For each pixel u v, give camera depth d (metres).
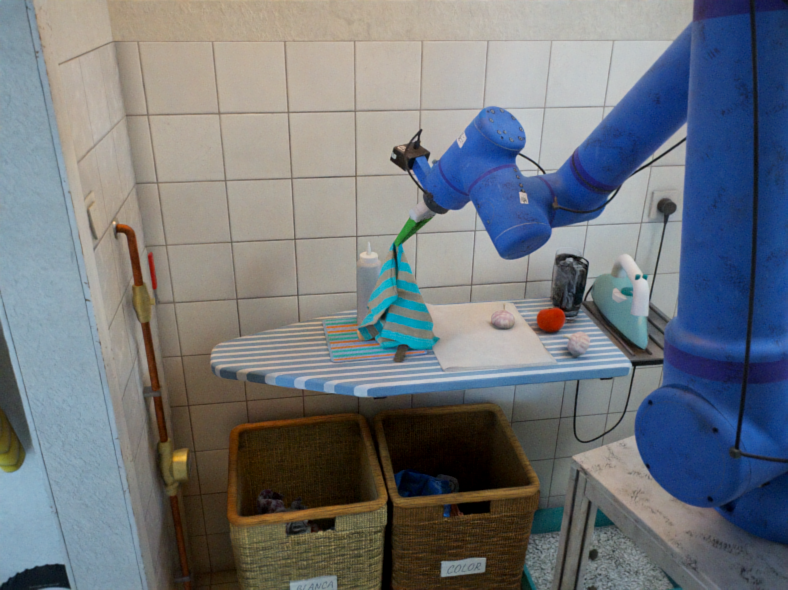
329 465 1.896
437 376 1.399
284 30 1.440
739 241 0.765
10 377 1.670
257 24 1.427
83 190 1.108
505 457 1.823
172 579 1.663
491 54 1.529
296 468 1.878
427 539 1.597
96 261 1.159
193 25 1.408
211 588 1.984
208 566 2.025
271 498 1.741
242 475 1.836
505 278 1.778
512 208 1.142
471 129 1.179
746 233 0.760
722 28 0.720
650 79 0.999
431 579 1.663
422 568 1.641
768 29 0.696
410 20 1.473
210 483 1.899
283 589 1.594
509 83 1.563
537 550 2.064
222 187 1.555
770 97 0.714
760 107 0.719
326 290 1.708
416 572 1.648
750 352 0.786
